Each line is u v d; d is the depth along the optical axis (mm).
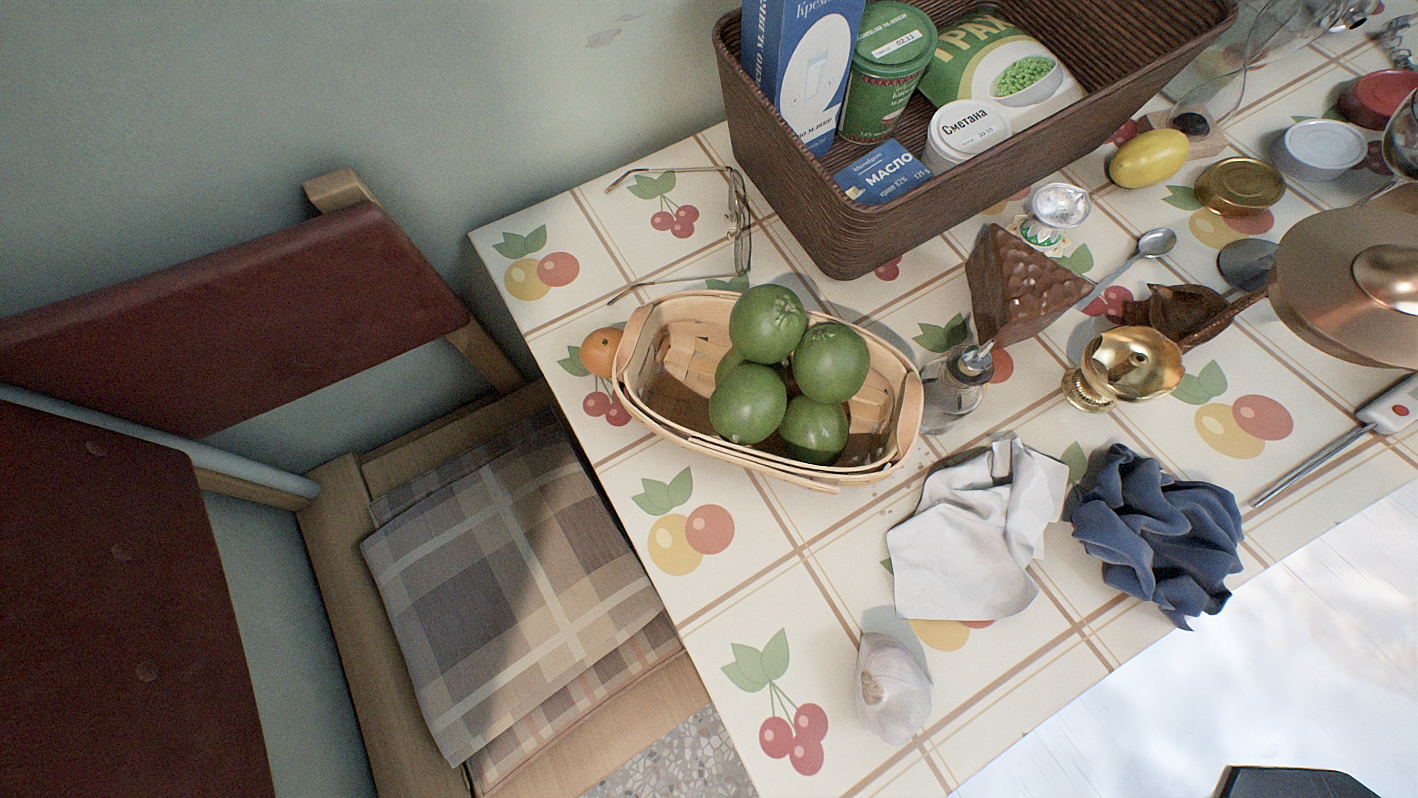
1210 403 542
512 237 612
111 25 389
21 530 434
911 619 470
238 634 543
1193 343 530
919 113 672
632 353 441
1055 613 473
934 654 461
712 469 516
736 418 428
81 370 494
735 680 452
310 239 491
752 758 434
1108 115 562
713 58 618
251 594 676
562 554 731
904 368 459
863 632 466
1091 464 520
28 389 491
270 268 492
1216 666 610
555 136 592
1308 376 553
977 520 470
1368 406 532
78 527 468
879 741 439
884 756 435
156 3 389
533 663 685
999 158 499
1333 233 383
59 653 414
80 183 445
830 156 649
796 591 477
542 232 614
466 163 567
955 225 609
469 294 711
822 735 440
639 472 515
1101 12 617
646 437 528
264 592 695
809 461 474
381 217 505
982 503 470
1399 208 597
